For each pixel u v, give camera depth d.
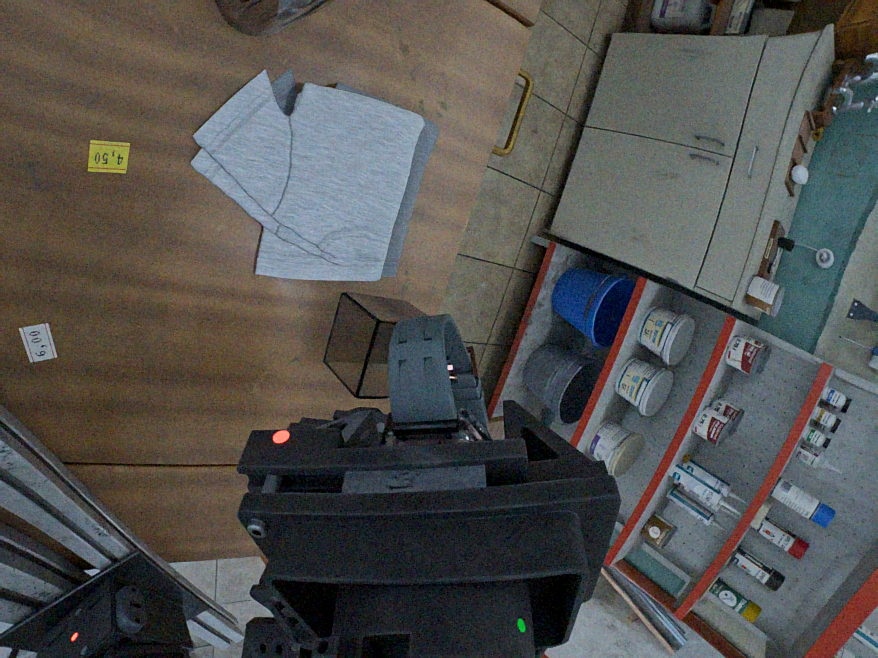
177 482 0.432
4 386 0.298
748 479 1.470
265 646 0.214
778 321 1.474
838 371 1.237
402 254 0.491
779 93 1.158
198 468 0.445
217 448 0.448
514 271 1.936
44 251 0.286
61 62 0.249
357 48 0.372
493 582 0.111
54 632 0.345
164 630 0.369
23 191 0.263
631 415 1.906
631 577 1.800
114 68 0.267
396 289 0.503
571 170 1.817
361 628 0.100
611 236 1.663
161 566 0.434
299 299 0.443
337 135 0.377
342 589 0.117
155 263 0.348
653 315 1.632
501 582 0.112
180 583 0.428
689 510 1.528
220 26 0.298
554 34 1.569
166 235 0.346
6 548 0.329
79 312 0.319
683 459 1.522
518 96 1.601
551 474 0.152
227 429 0.447
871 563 1.031
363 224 0.425
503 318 2.008
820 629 1.076
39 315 0.298
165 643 0.358
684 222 1.440
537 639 0.138
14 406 0.308
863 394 1.190
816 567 1.229
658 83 1.508
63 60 0.249
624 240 1.620
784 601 1.284
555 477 0.151
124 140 0.293
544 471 0.154
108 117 0.279
